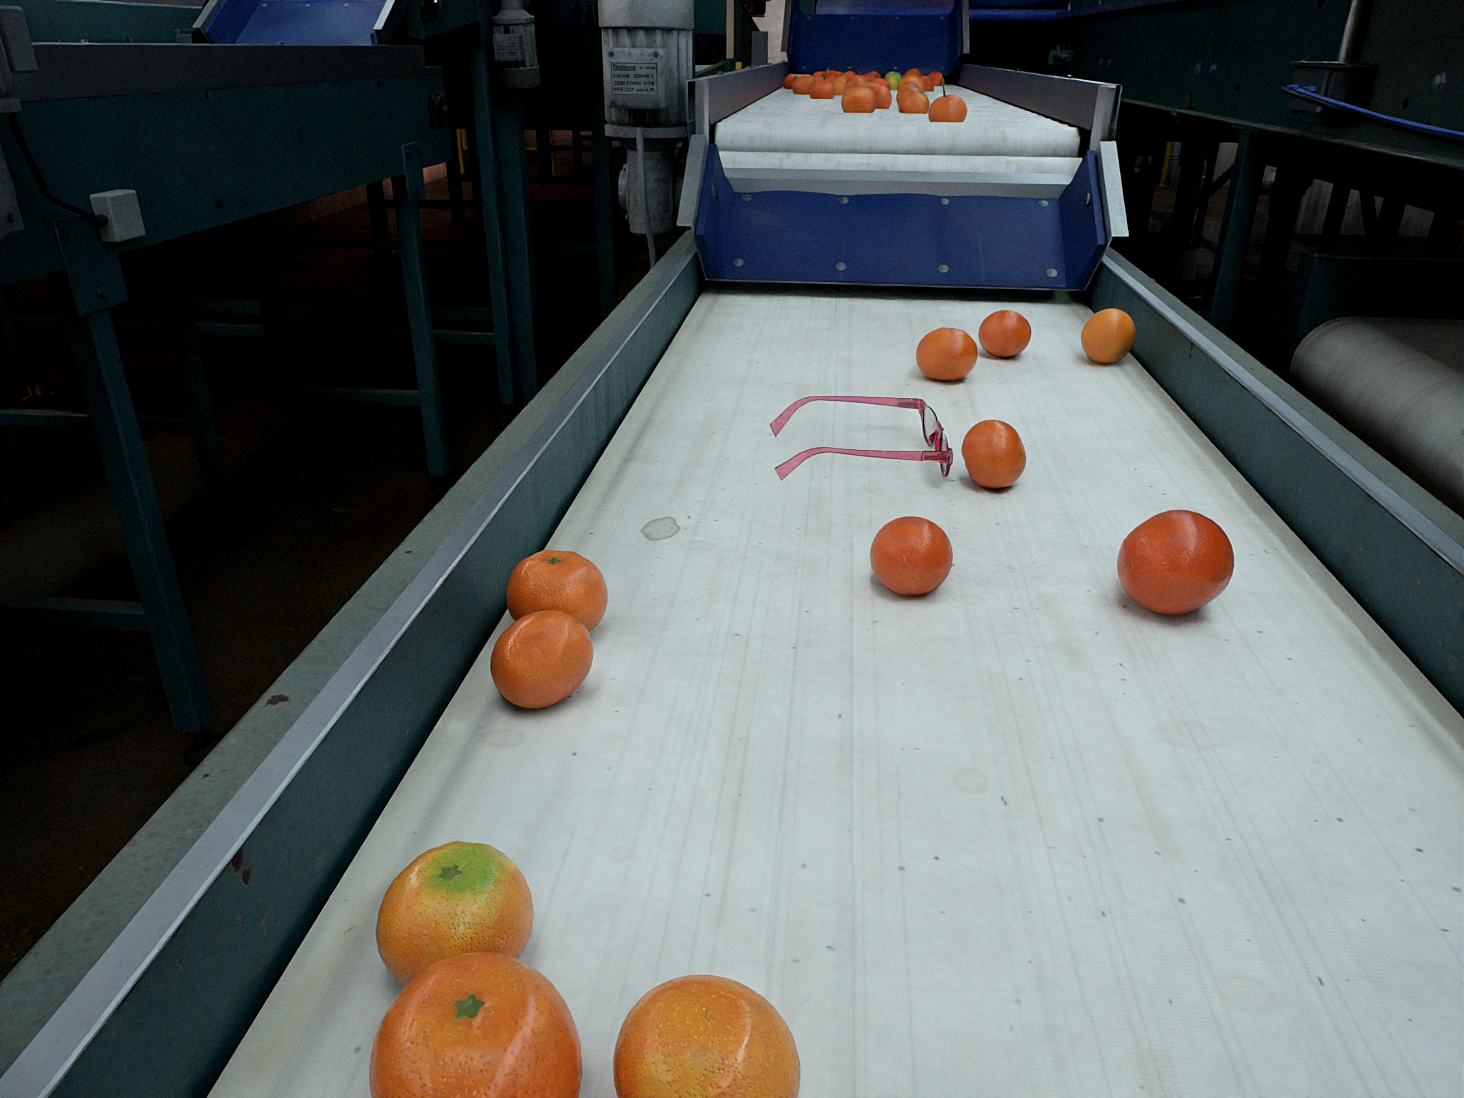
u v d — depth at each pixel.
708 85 1.465
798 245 1.407
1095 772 0.485
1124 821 0.455
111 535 2.874
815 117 1.707
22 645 2.347
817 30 3.404
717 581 0.656
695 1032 0.300
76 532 2.890
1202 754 0.498
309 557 2.760
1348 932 0.398
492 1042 0.290
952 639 0.594
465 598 0.560
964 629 0.604
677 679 0.554
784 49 3.271
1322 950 0.390
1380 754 0.499
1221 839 0.445
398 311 3.866
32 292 5.300
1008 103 2.397
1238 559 0.690
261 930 0.368
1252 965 0.384
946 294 1.428
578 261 6.580
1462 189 2.378
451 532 0.576
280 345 2.972
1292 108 1.483
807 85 2.525
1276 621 0.615
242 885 0.354
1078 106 1.547
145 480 1.744
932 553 0.616
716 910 0.406
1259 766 0.490
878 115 1.821
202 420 2.765
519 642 0.506
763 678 0.555
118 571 2.679
